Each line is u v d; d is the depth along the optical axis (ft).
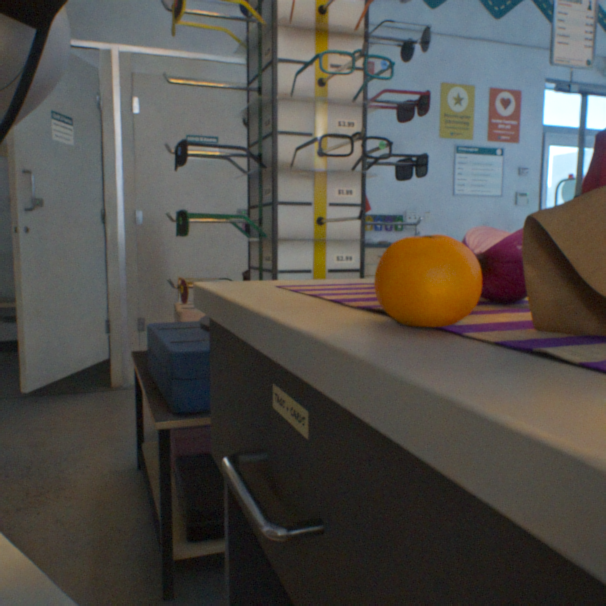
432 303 1.000
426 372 0.724
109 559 5.709
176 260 12.405
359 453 0.955
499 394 0.623
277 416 1.387
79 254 10.892
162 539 4.978
